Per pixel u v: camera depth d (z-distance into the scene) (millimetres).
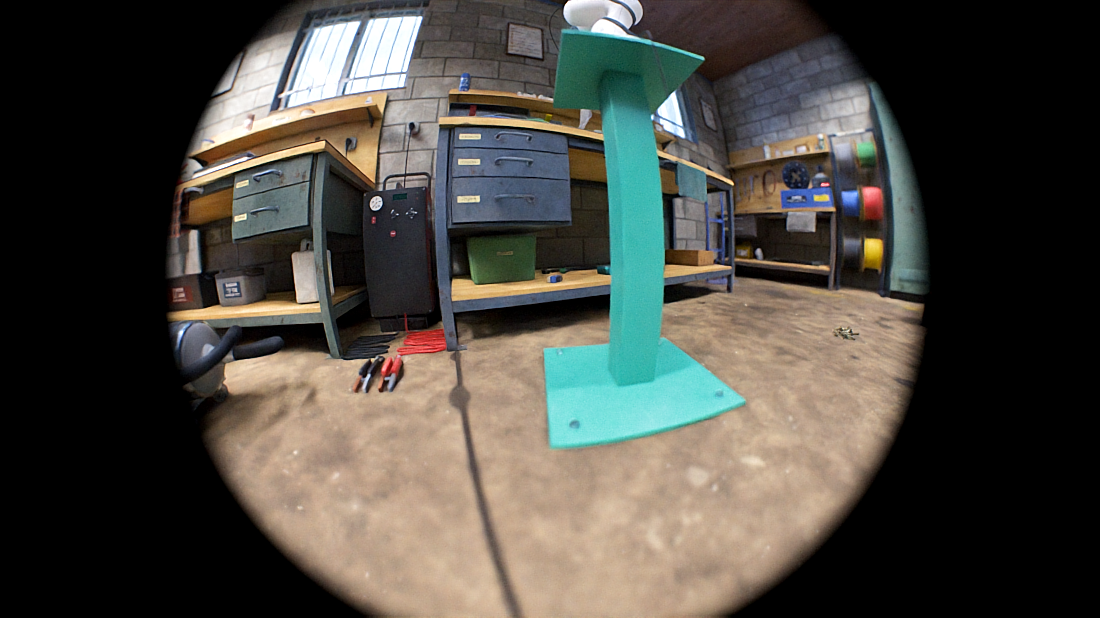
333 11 669
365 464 263
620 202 496
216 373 193
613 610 84
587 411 460
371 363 621
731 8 920
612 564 141
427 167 1255
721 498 192
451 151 730
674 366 603
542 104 1330
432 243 1249
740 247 2233
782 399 346
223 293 482
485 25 1182
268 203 455
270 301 655
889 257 678
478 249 996
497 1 1154
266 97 627
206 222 532
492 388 580
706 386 475
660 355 683
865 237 965
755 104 1783
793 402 320
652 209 490
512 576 131
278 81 641
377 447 312
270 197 455
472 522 205
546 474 307
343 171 707
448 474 290
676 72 401
